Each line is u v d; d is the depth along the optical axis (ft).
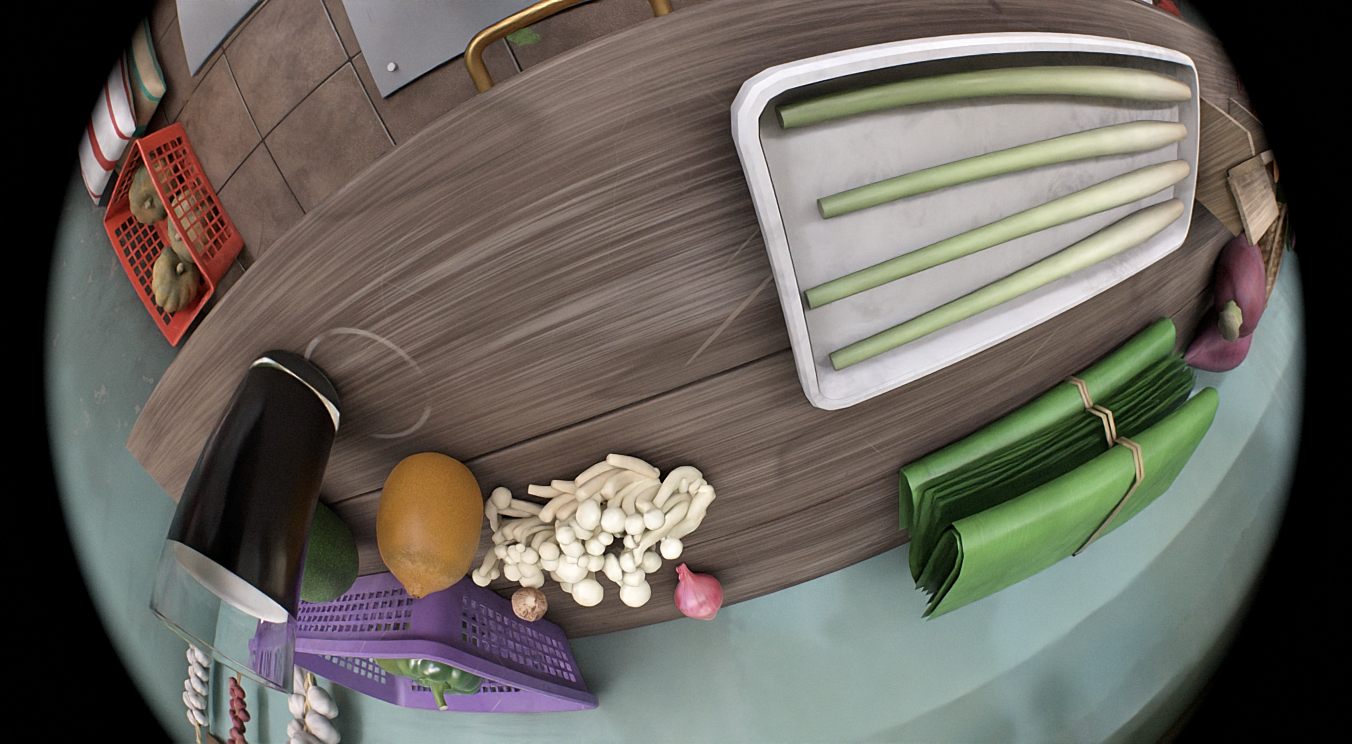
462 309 0.582
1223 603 0.446
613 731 1.177
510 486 0.830
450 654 0.773
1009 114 0.472
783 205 0.543
